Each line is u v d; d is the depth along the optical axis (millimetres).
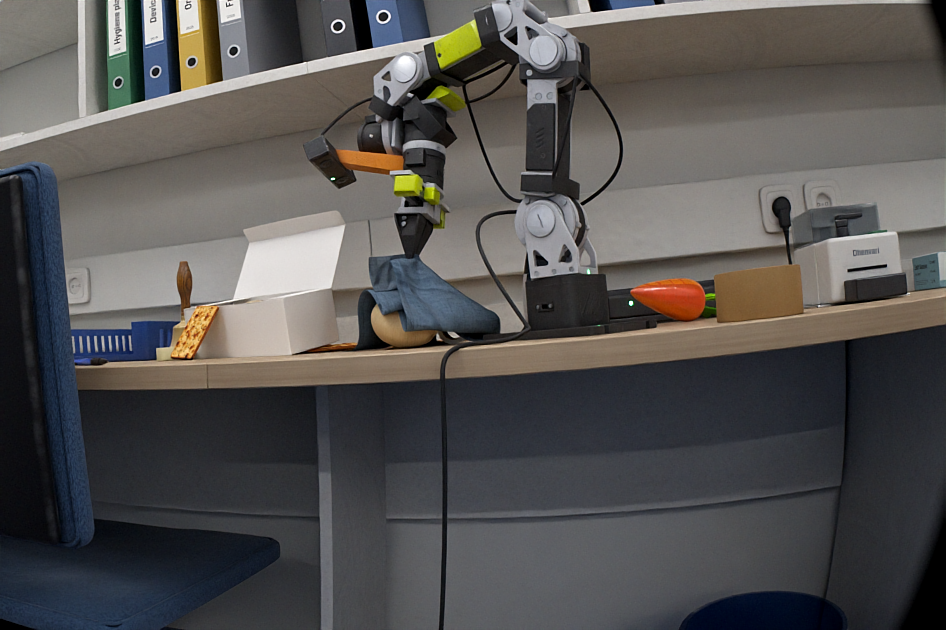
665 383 1022
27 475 745
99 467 1627
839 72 863
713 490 952
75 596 829
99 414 1633
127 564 957
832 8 674
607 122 1145
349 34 1114
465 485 1203
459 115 1301
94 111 1401
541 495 1127
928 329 519
